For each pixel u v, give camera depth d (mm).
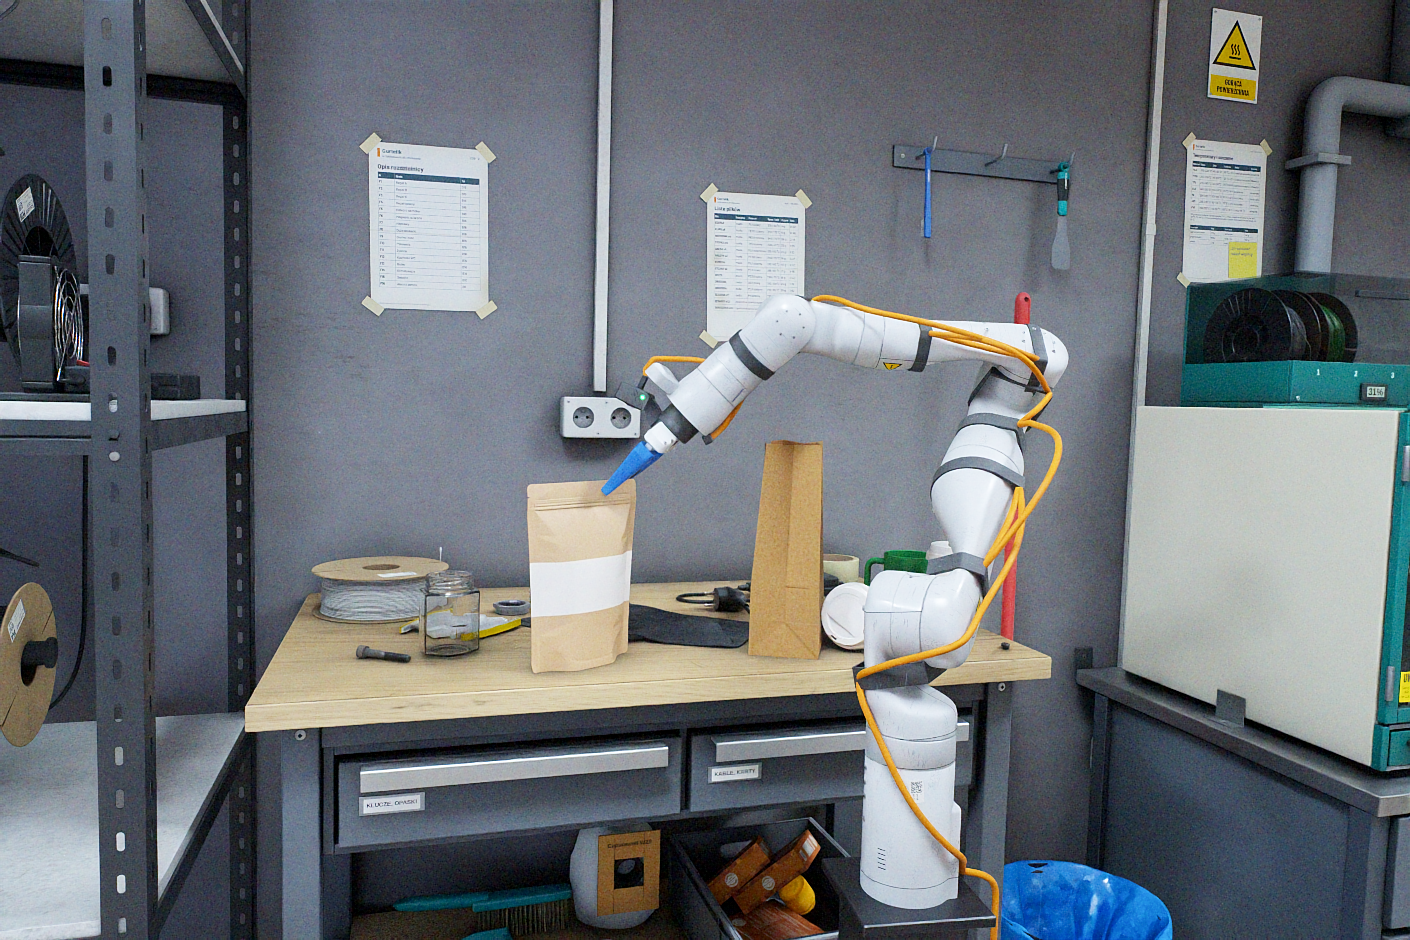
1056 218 1933
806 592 1250
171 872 983
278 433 1554
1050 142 1916
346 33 1539
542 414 1672
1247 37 2028
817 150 1779
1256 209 2069
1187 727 1686
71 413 836
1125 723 1857
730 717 1219
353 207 1561
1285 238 2099
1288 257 2105
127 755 865
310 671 1139
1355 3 2105
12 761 1232
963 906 963
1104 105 1945
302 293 1549
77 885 931
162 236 1487
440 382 1620
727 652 1273
